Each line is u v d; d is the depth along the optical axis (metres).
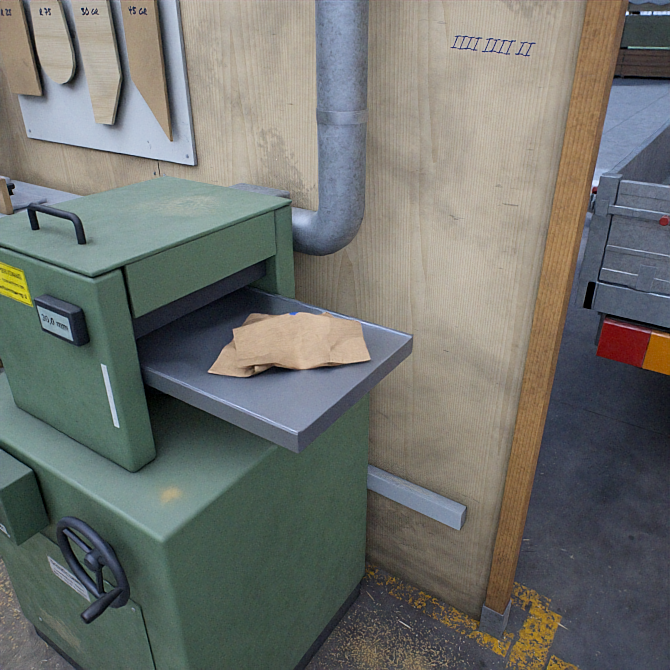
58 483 0.944
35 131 1.711
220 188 1.152
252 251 1.027
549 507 1.819
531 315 1.075
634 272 1.634
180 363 0.903
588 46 0.843
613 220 1.609
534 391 1.110
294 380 0.860
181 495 0.890
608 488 1.892
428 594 1.544
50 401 0.996
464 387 1.221
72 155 1.675
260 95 1.225
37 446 0.993
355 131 1.010
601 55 0.838
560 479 1.929
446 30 0.964
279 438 0.771
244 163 1.323
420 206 1.116
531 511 1.804
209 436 1.016
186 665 0.944
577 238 0.969
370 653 1.401
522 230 1.023
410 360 1.274
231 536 0.951
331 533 1.270
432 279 1.164
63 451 0.981
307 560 1.207
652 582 1.576
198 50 1.271
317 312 1.060
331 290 1.324
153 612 0.929
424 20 0.978
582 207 0.938
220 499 0.900
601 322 1.808
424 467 1.374
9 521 0.957
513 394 1.162
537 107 0.932
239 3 1.167
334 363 0.899
